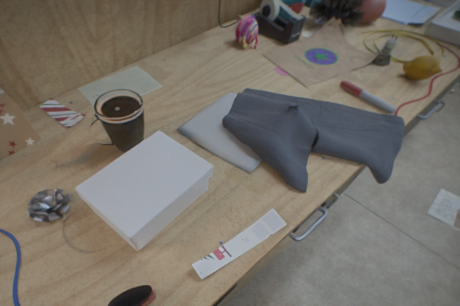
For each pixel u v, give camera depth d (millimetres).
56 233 378
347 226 1412
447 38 640
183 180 353
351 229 1402
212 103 517
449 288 1226
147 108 529
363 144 453
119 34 558
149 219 321
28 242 371
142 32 589
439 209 1459
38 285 338
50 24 466
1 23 422
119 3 518
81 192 345
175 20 623
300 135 456
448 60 606
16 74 483
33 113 525
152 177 357
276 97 536
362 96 527
